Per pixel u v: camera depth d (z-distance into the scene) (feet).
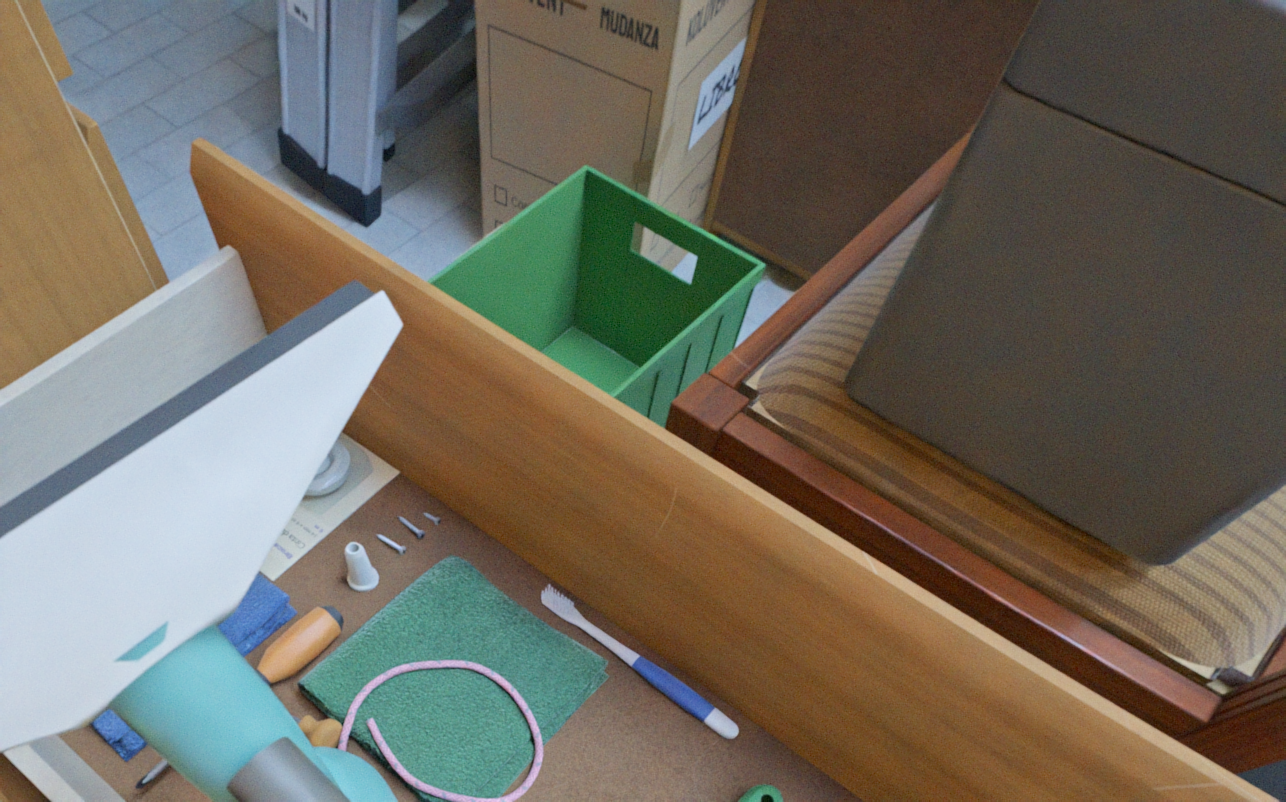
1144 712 1.386
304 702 1.776
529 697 1.746
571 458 1.494
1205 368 1.069
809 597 1.329
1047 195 1.049
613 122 3.012
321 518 1.976
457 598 1.831
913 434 1.421
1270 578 1.342
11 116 1.513
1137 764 1.138
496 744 1.699
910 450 1.475
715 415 1.586
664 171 3.151
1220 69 0.872
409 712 1.731
